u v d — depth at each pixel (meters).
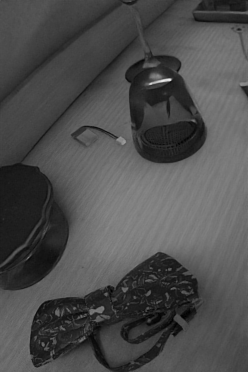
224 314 0.194
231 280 0.208
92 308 0.191
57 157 0.351
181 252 0.234
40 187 0.249
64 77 0.390
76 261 0.256
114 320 0.194
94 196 0.297
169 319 0.191
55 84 0.380
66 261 0.259
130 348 0.197
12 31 0.325
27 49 0.353
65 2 0.378
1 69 0.330
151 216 0.264
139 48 0.470
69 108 0.410
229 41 0.415
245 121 0.302
